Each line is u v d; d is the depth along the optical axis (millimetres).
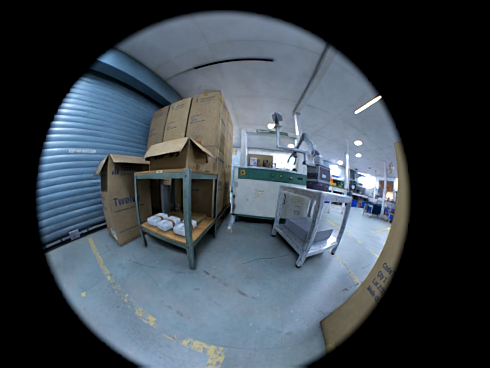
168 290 375
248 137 3588
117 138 763
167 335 125
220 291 427
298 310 229
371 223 760
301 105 1134
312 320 131
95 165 558
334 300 160
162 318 203
